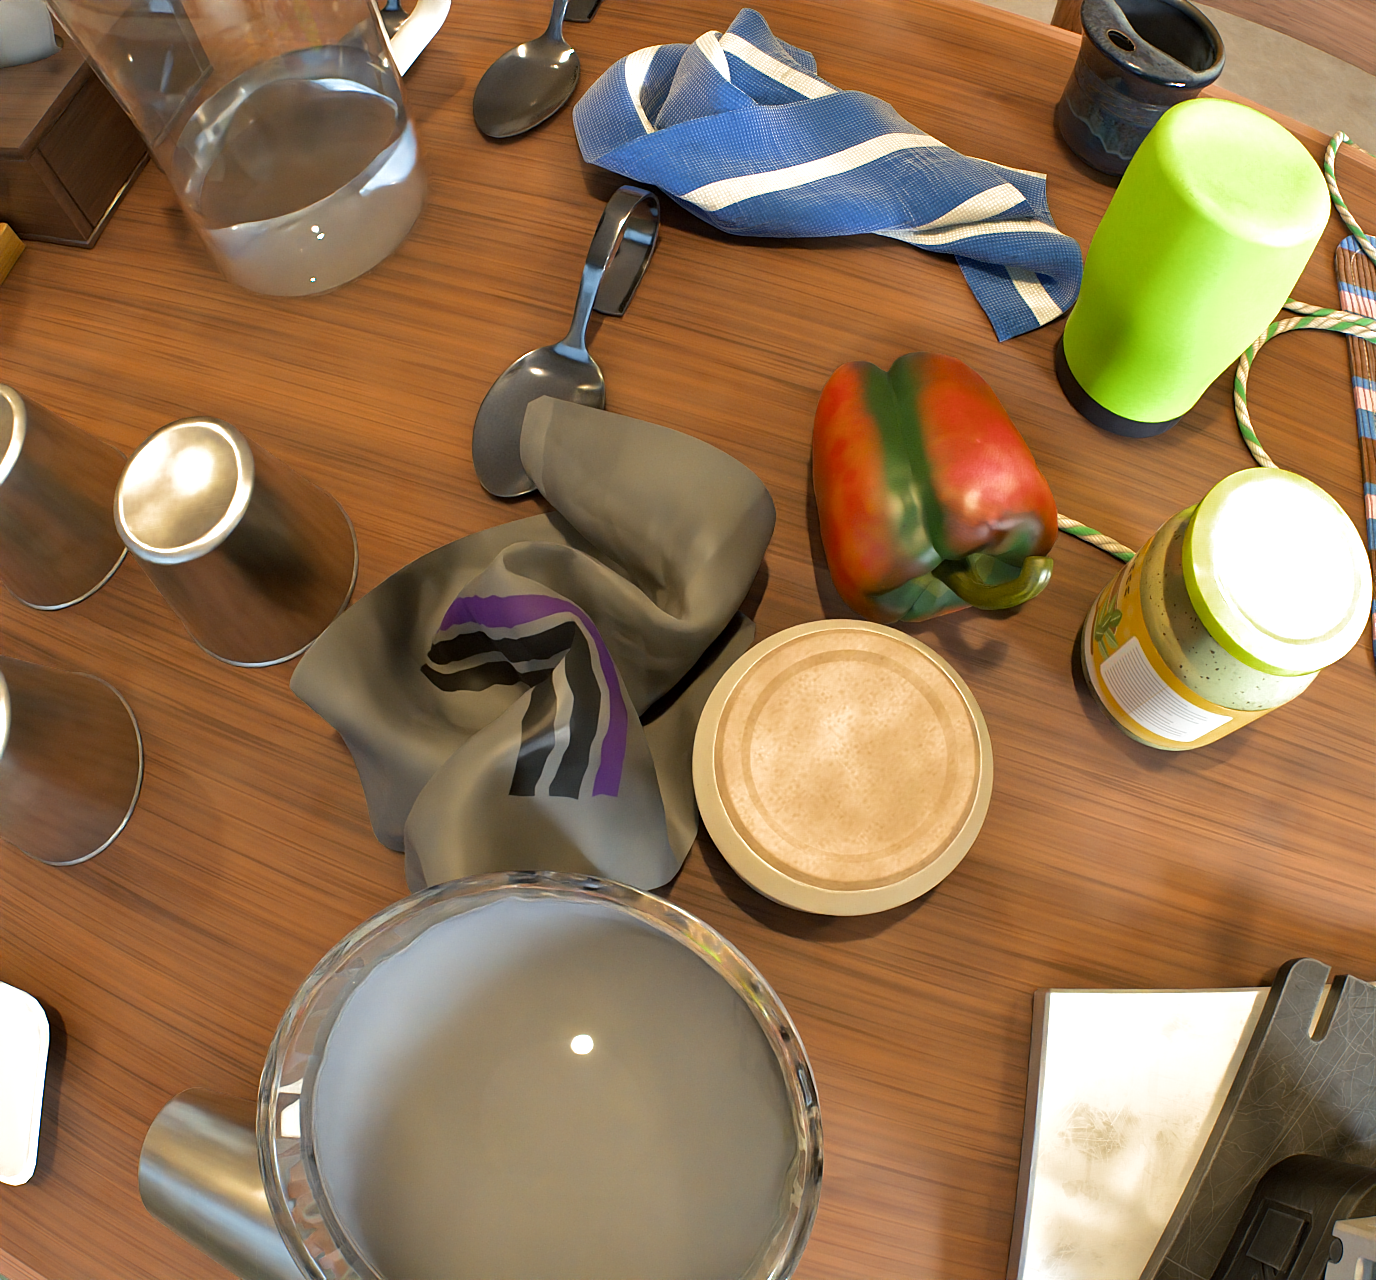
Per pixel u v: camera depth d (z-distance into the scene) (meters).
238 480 0.325
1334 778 0.371
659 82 0.445
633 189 0.400
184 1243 0.328
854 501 0.339
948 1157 0.338
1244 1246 0.290
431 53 0.476
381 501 0.407
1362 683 0.381
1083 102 0.414
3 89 0.383
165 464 0.329
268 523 0.338
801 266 0.434
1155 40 0.406
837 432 0.350
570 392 0.416
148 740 0.382
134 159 0.452
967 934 0.360
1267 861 0.363
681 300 0.430
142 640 0.393
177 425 0.332
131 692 0.387
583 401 0.414
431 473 0.410
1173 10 0.388
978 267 0.432
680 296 0.431
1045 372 0.419
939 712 0.312
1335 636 0.273
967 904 0.362
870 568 0.338
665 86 0.449
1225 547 0.282
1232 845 0.365
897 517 0.333
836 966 0.357
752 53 0.436
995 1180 0.335
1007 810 0.371
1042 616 0.391
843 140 0.433
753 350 0.423
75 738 0.341
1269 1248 0.273
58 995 0.354
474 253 0.439
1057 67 0.470
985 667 0.386
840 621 0.330
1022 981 0.354
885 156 0.428
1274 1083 0.316
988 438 0.331
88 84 0.395
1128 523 0.401
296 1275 0.267
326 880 0.367
